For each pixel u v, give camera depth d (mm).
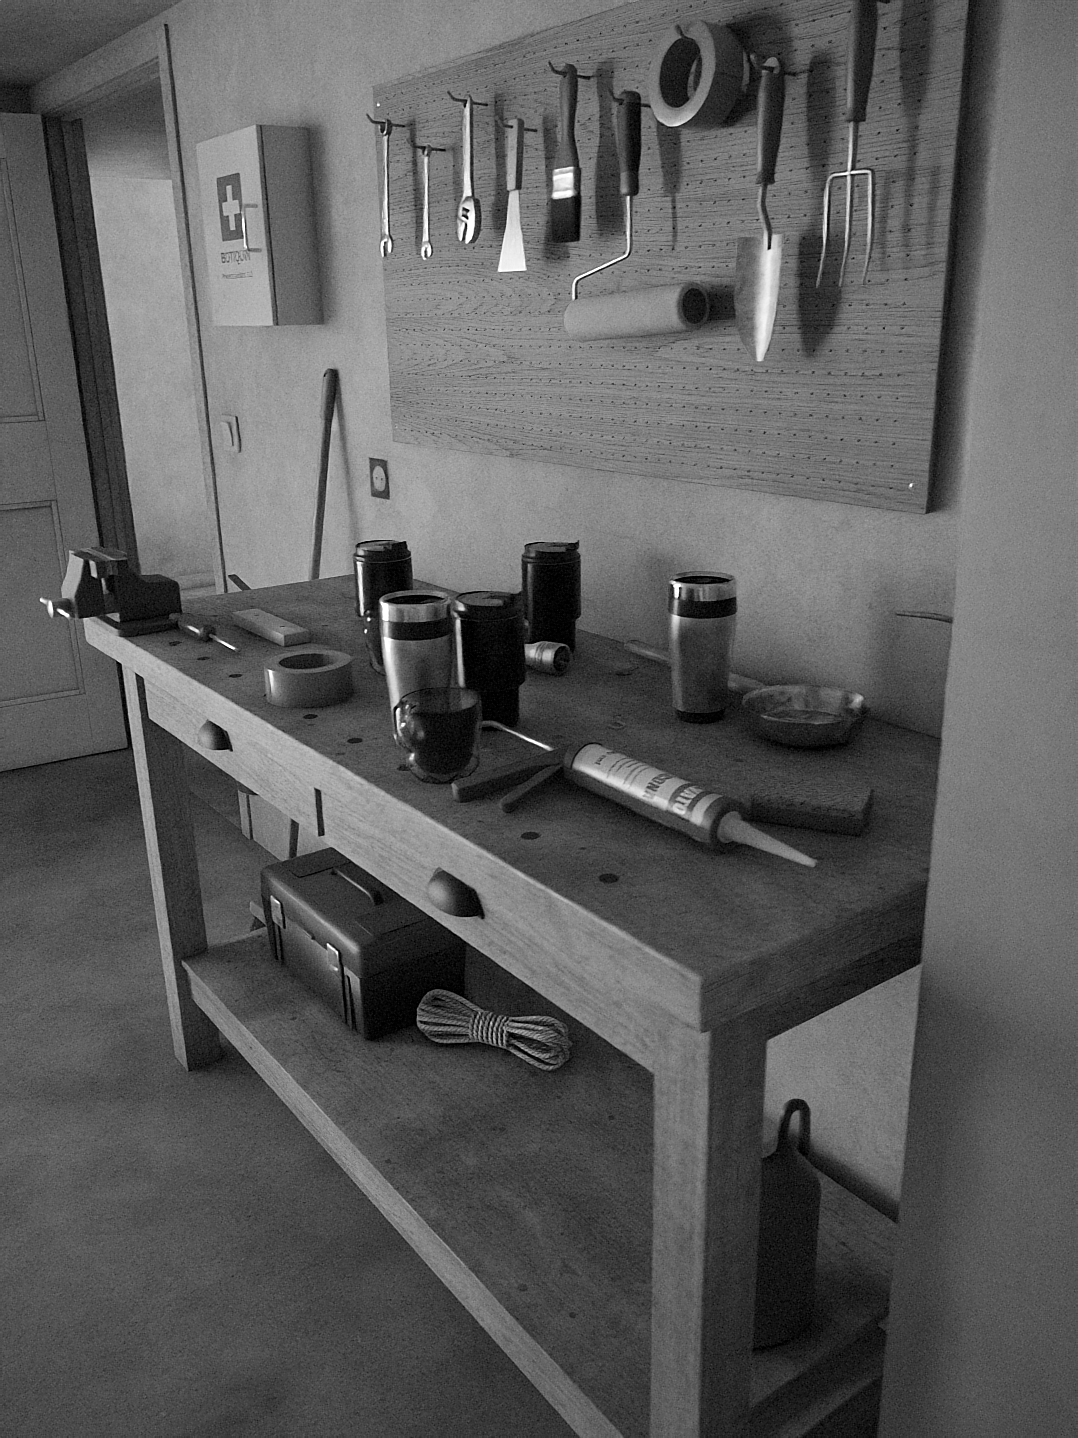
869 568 1465
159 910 2271
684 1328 1122
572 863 1118
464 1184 1669
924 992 957
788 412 1488
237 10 2463
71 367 3716
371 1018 1986
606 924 1009
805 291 1429
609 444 1773
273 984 2180
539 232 1801
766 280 1429
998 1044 909
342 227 2305
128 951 2804
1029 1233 922
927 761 1352
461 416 2071
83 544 3872
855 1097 1673
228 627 2004
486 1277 1507
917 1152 998
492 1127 1785
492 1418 1598
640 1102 1834
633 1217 1602
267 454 2790
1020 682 830
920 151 1270
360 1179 1780
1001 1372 974
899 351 1341
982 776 871
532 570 1740
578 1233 1576
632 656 1787
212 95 2635
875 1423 1580
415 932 1996
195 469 6457
